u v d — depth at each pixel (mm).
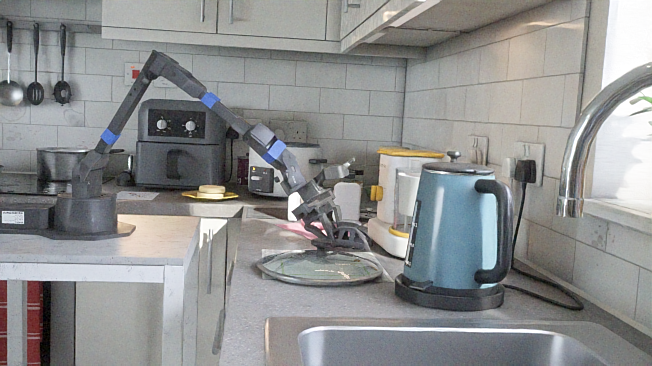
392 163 1457
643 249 970
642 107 1138
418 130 2364
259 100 2558
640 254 977
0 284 1895
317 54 2561
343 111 2597
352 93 2593
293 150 2119
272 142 1449
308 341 879
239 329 873
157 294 2009
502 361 925
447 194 1018
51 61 2461
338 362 900
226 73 2533
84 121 2499
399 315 972
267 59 2544
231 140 2537
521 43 1457
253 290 1064
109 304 1997
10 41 2408
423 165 1064
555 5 1295
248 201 2072
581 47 1183
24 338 1694
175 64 1424
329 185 2621
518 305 1058
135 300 2004
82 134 2503
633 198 1156
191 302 1723
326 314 958
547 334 925
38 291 1911
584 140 627
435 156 1461
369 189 2222
